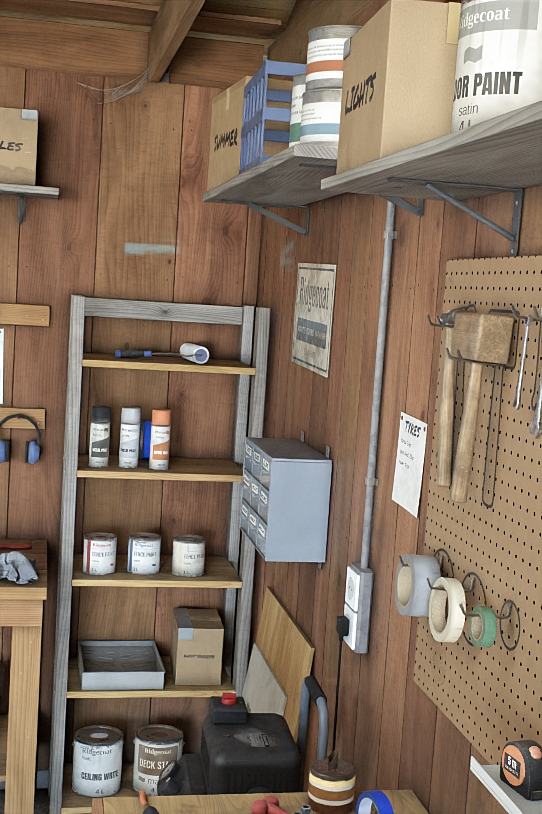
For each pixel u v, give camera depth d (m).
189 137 3.954
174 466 3.858
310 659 3.023
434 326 2.209
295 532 2.922
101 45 3.932
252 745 2.450
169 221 3.974
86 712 4.119
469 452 1.809
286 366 3.531
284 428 3.521
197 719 4.205
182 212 3.979
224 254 4.025
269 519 2.904
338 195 2.988
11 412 3.922
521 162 1.497
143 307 3.949
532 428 1.605
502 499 1.784
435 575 1.981
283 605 3.417
